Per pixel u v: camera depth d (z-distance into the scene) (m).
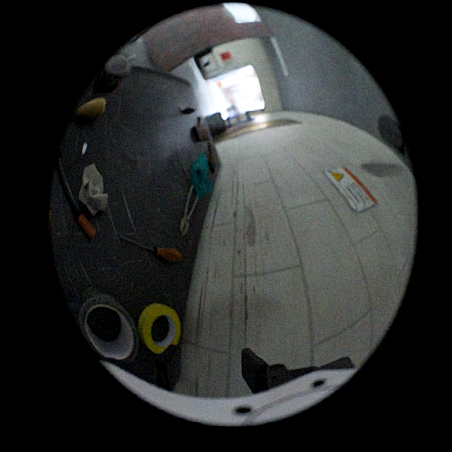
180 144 0.395
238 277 0.306
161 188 0.285
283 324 0.186
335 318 0.132
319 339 0.121
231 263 0.342
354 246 0.208
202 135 0.597
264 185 0.545
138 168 0.206
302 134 0.945
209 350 0.182
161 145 0.289
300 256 0.278
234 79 8.265
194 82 2.398
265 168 0.654
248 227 0.413
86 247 0.068
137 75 0.113
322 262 0.238
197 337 0.211
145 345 0.103
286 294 0.231
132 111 0.156
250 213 0.454
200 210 0.492
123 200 0.164
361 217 0.239
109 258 0.113
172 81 0.307
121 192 0.160
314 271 0.235
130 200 0.183
